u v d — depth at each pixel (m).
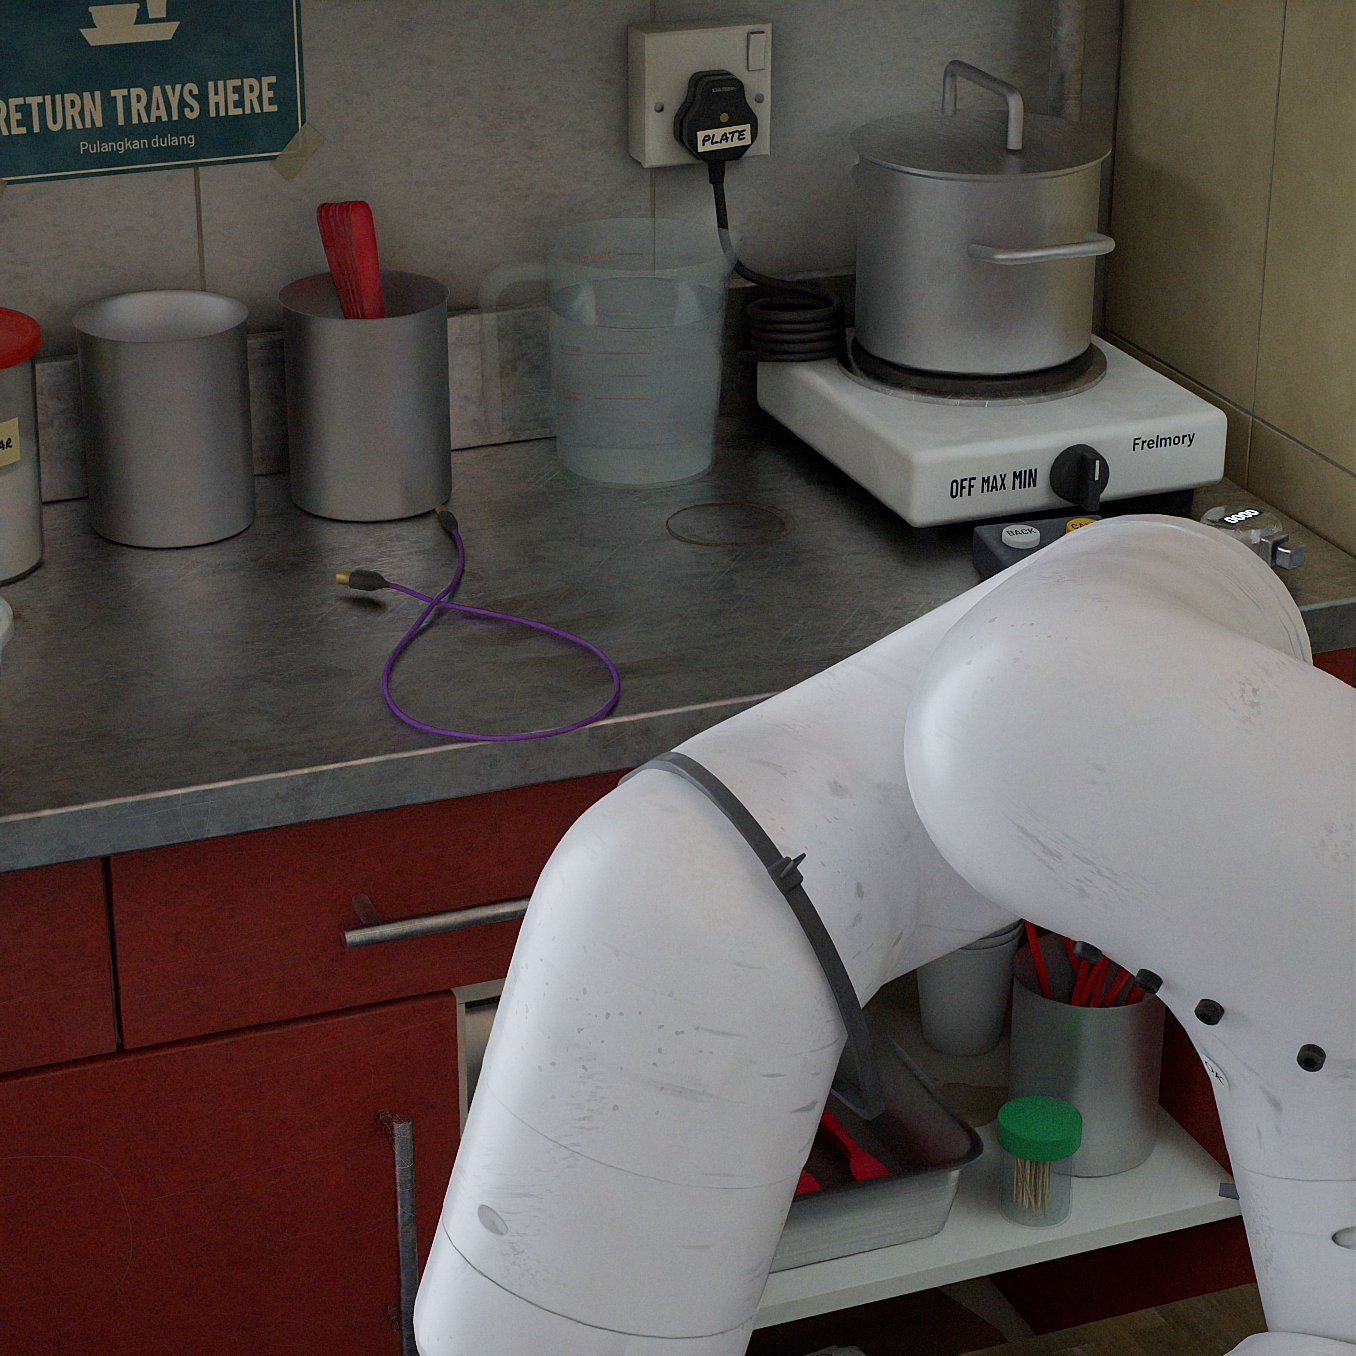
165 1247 1.738
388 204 1.999
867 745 0.835
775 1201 0.777
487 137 2.007
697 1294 0.771
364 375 1.896
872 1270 1.994
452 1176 0.801
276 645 1.763
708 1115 0.753
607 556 1.886
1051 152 1.931
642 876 0.746
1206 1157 2.115
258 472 2.009
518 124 2.011
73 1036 1.667
